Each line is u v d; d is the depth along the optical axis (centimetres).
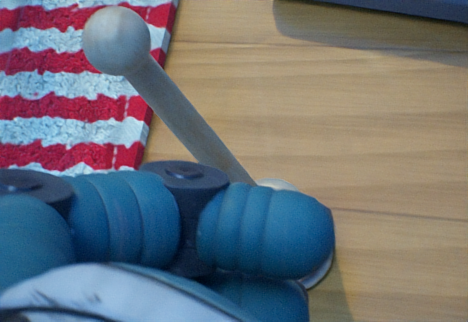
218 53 33.4
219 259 17.5
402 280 28.5
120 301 10.7
